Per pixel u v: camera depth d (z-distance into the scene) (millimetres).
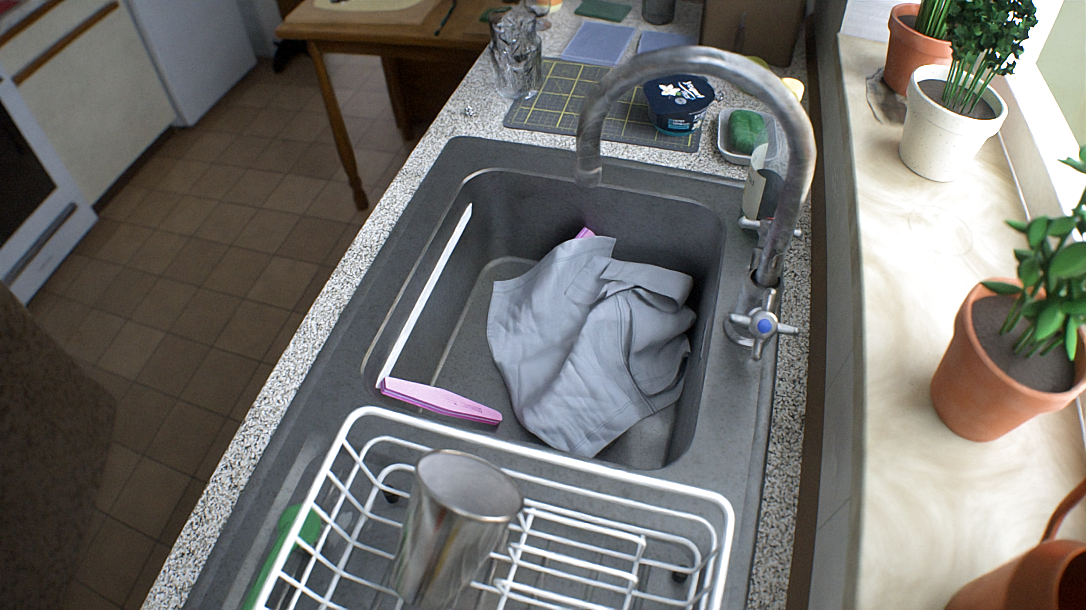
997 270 540
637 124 939
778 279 642
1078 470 405
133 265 2106
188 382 1772
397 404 785
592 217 904
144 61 2278
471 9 1593
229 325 1904
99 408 1580
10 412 1213
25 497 1225
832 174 772
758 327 571
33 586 1213
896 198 608
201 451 1623
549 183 883
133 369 1809
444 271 863
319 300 755
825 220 770
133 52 2210
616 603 523
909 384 470
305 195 2278
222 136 2580
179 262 2098
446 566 450
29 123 1808
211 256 2106
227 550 557
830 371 610
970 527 390
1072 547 281
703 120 906
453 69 2204
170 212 2279
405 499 595
